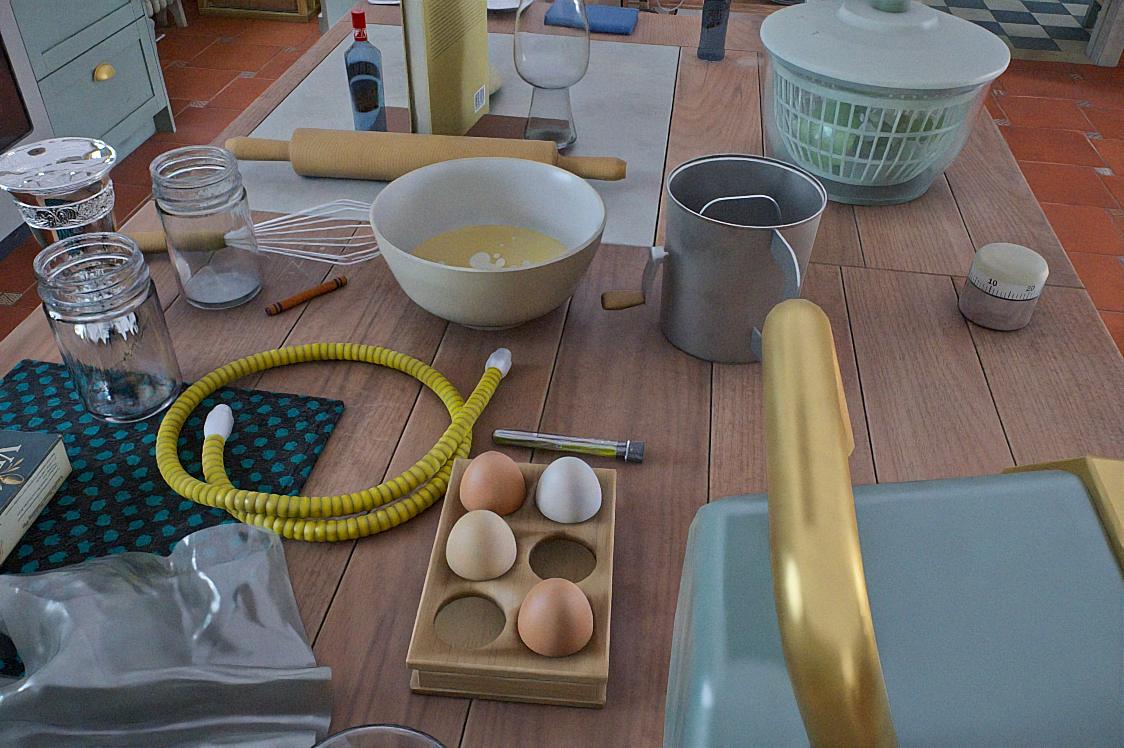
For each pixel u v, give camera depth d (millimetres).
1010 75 3915
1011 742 140
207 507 632
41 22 2546
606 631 528
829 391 145
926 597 159
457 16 1026
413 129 1032
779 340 156
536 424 714
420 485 660
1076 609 152
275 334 797
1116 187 3113
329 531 606
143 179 2983
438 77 1011
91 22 2758
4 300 2432
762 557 172
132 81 2994
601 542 580
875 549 169
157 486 646
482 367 768
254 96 3537
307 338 794
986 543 166
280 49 3941
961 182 1058
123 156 3086
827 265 909
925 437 713
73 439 681
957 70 897
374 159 992
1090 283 2632
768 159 784
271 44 3986
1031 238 961
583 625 514
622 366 774
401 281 761
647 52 1368
